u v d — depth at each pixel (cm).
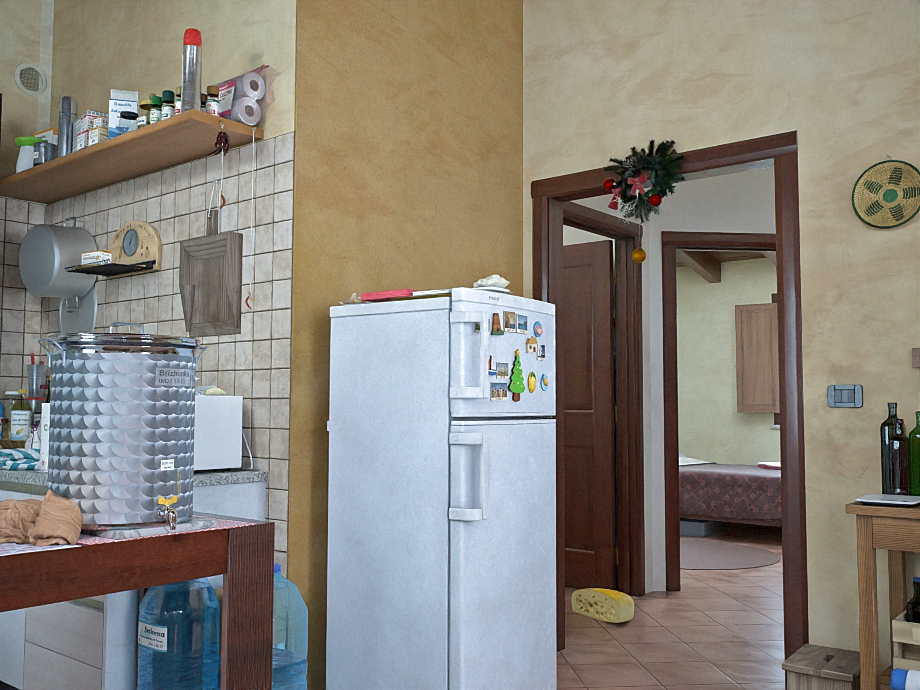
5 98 415.9
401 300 293.0
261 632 249.0
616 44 388.3
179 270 341.0
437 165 369.2
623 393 523.6
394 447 285.0
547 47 412.0
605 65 391.3
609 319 528.4
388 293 292.4
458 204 378.9
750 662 381.8
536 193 409.7
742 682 354.1
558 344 407.9
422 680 273.2
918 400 303.9
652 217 543.1
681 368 903.9
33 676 289.7
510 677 282.7
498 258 399.3
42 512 213.7
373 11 343.4
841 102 325.7
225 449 305.2
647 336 535.3
